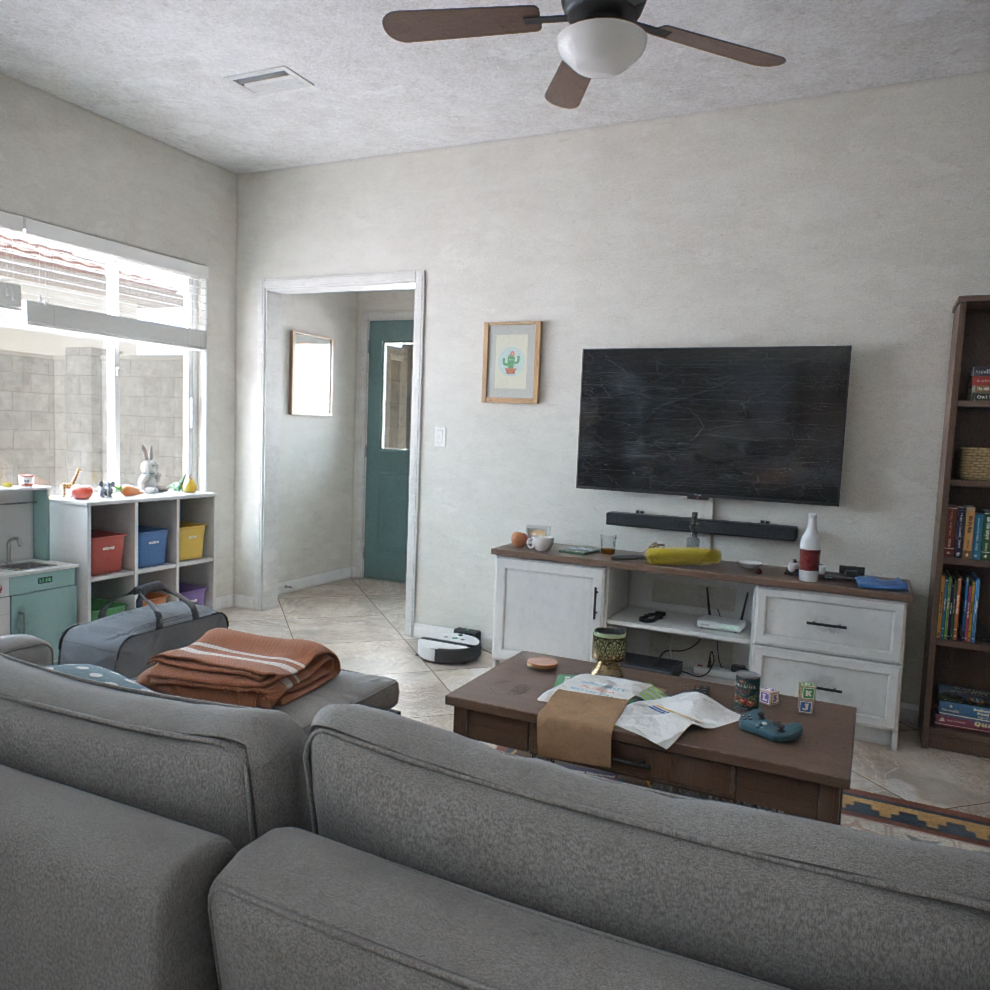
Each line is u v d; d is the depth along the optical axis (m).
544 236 4.165
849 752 1.991
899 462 3.518
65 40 3.343
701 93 3.585
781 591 3.352
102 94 3.879
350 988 0.690
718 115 3.758
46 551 3.900
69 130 4.006
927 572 3.497
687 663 3.913
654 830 0.706
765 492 3.674
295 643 2.360
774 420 3.638
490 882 0.759
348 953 0.694
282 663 2.248
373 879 0.754
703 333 3.845
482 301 4.342
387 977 0.676
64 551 3.900
